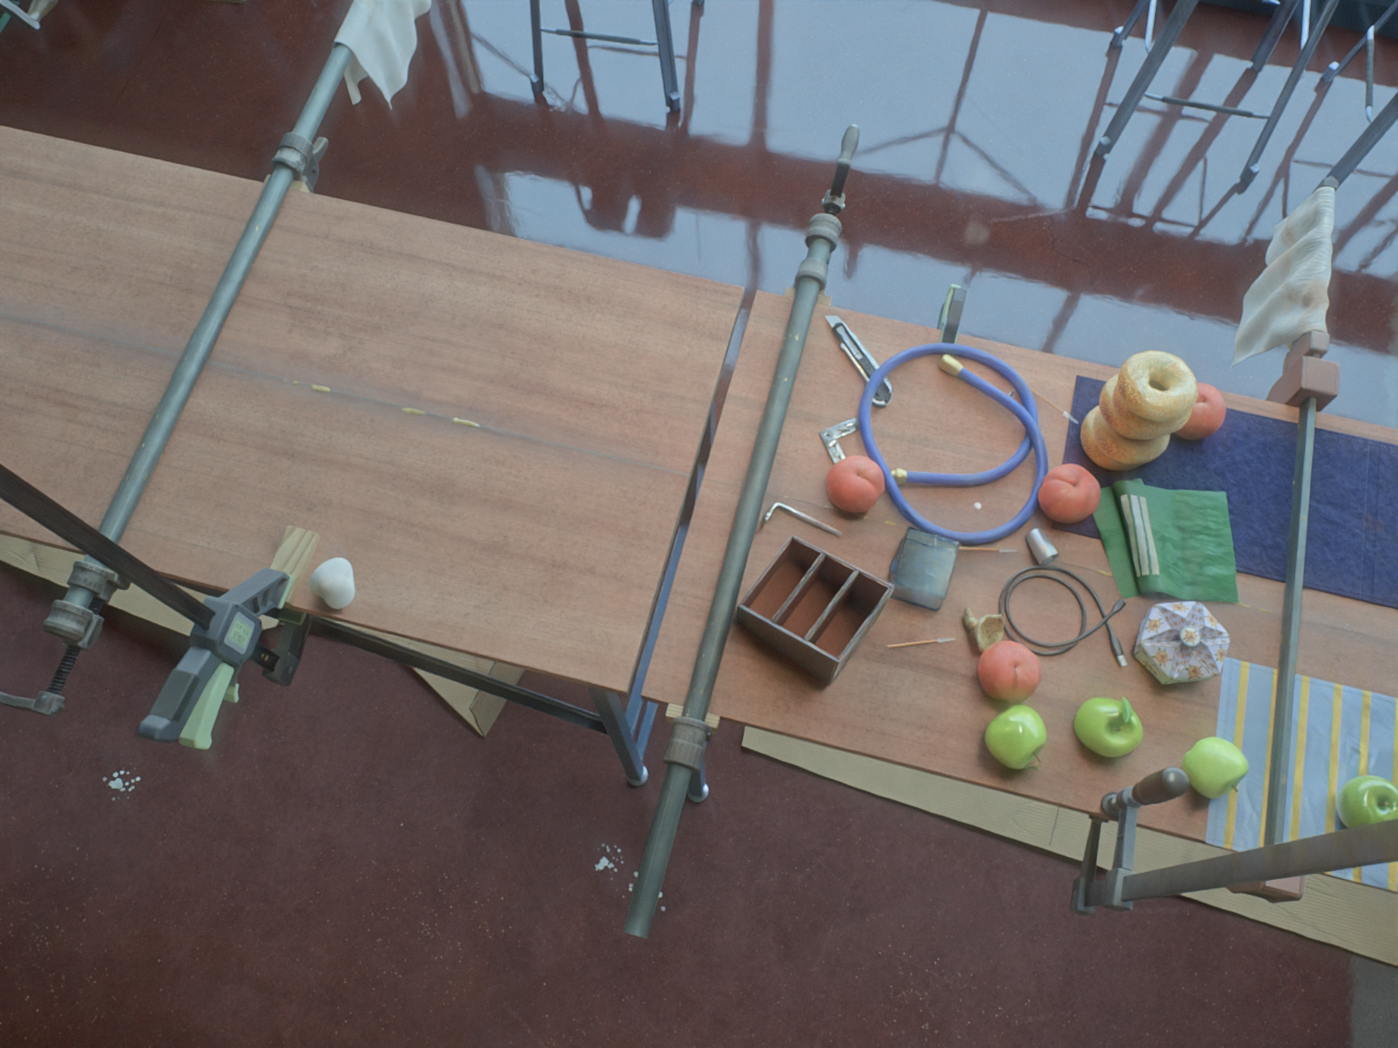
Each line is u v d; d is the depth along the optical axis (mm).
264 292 1880
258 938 2514
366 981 2479
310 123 1970
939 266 3131
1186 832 1549
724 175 3250
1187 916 2509
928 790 2608
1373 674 1625
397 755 2658
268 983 2480
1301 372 1744
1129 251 3142
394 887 2550
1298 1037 2418
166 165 1976
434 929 2517
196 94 3379
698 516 1726
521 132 3314
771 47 3420
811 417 1785
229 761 2657
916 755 1591
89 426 1793
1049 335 3048
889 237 3167
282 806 2618
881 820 2591
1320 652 1638
